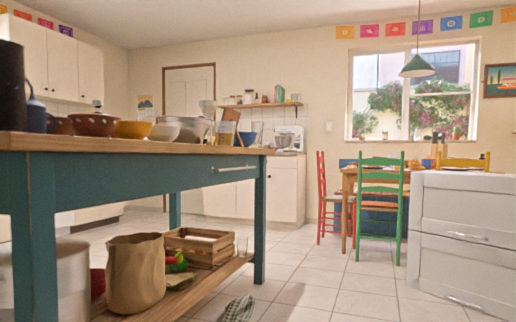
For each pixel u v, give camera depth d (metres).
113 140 0.921
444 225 2.097
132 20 4.069
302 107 4.359
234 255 2.299
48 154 0.783
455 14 3.731
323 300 2.084
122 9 3.761
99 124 0.940
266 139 4.549
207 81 4.807
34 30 3.453
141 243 1.430
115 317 1.412
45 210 0.781
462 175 2.000
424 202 2.204
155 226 4.168
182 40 4.770
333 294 2.176
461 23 3.718
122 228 4.039
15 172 0.752
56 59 3.699
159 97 5.066
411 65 3.004
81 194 0.901
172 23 4.153
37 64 3.497
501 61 3.621
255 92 4.560
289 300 2.078
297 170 3.938
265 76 4.498
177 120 1.418
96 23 4.171
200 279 1.851
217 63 4.715
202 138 1.549
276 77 4.449
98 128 0.943
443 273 2.119
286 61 4.391
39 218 0.768
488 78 3.659
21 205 0.753
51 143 0.747
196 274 1.809
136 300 1.419
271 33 4.431
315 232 3.928
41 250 0.776
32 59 3.445
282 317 1.860
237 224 4.295
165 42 4.861
